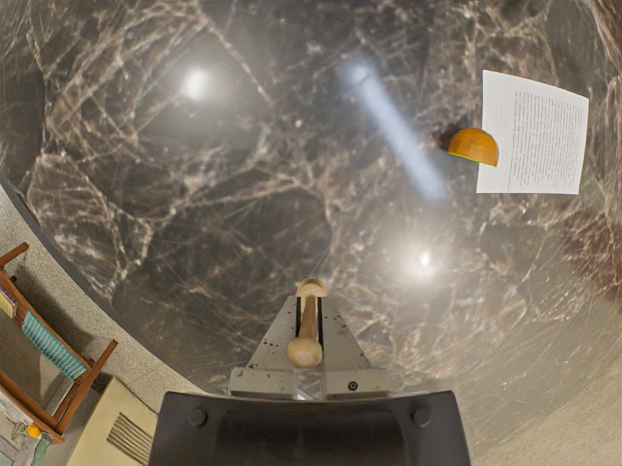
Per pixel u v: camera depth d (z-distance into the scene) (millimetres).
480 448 643
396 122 269
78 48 213
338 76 250
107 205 296
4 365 908
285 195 299
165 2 206
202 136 270
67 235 311
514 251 336
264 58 241
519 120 262
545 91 245
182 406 72
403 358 410
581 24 196
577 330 429
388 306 364
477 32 224
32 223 304
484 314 380
